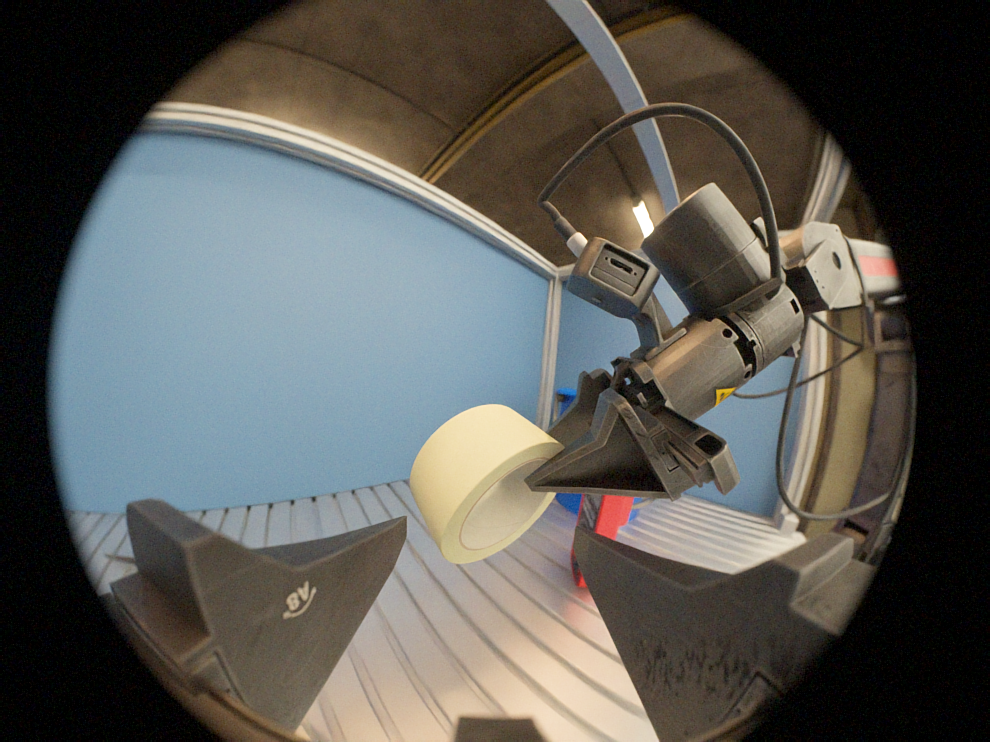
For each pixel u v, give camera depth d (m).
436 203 0.477
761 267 0.079
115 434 0.168
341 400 0.439
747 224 0.082
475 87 0.788
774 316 0.083
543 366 0.881
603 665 0.156
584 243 0.124
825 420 0.735
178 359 0.242
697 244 0.095
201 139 0.170
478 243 0.617
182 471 0.252
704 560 0.286
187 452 0.259
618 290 0.111
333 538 0.057
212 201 0.227
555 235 2.173
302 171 0.312
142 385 0.202
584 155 0.094
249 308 0.310
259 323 0.325
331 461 0.436
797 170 0.552
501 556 0.329
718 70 0.270
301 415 0.391
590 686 0.142
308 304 0.376
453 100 0.871
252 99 0.586
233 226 0.263
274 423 0.359
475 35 0.500
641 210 1.458
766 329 0.086
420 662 0.161
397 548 0.080
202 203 0.216
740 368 0.095
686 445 0.074
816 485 0.720
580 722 0.106
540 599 0.250
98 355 0.140
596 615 0.226
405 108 0.909
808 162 0.448
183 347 0.246
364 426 0.477
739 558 0.269
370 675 0.138
